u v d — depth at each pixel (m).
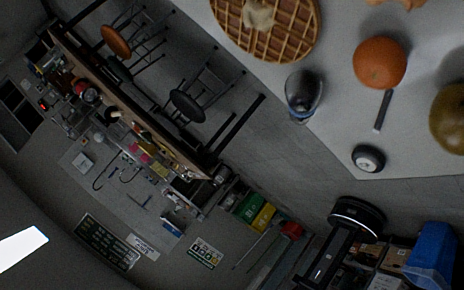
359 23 0.256
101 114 3.616
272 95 1.864
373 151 0.403
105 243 3.874
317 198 2.904
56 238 3.245
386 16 0.226
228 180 4.807
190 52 2.093
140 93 3.946
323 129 0.469
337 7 0.259
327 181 2.392
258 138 2.623
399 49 0.223
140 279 3.976
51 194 3.683
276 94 0.479
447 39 0.194
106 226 3.943
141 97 3.943
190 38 1.919
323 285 1.898
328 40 0.307
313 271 2.037
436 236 1.533
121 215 4.057
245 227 4.791
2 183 3.086
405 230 2.092
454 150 0.204
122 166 4.192
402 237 2.243
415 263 1.522
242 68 1.827
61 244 3.215
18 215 2.783
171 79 2.821
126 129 3.720
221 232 4.618
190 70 2.359
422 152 0.334
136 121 1.740
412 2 0.157
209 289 4.359
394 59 0.222
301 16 0.290
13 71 3.657
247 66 0.465
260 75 0.463
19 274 1.882
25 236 2.477
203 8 0.404
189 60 2.216
